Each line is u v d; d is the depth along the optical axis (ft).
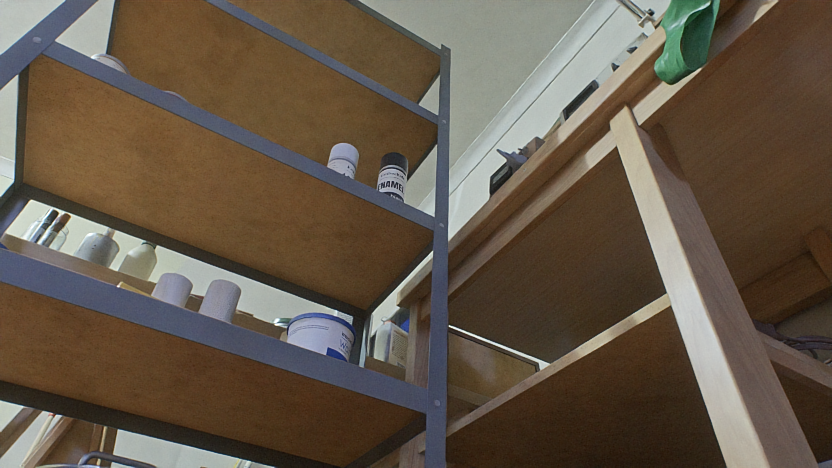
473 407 4.627
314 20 4.970
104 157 3.297
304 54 3.901
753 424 1.597
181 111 2.941
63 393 2.891
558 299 4.082
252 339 2.368
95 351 2.536
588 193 3.282
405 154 4.650
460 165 9.751
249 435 3.182
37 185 3.505
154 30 3.934
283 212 3.566
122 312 2.146
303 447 3.275
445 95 4.629
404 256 3.830
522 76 8.427
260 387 2.719
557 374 2.542
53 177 3.444
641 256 3.675
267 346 2.386
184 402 2.896
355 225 3.621
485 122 9.092
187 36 3.954
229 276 11.560
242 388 2.738
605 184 3.223
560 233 3.553
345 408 2.845
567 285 3.951
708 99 2.769
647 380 2.537
